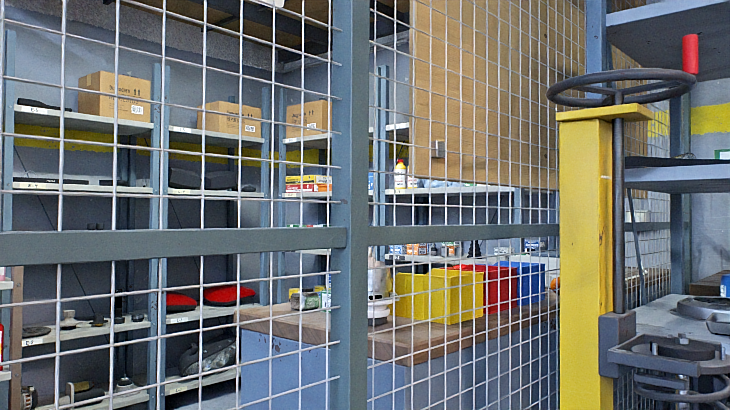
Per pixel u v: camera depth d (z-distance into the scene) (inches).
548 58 53.16
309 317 49.20
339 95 31.66
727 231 93.02
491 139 46.91
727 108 93.42
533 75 53.27
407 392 39.12
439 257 111.69
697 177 45.04
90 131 125.62
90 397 111.83
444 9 41.71
